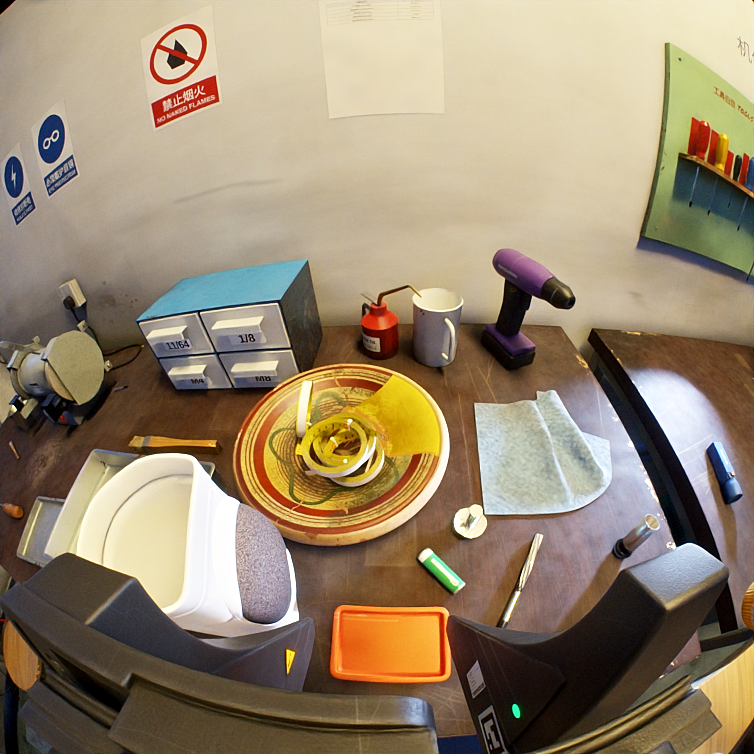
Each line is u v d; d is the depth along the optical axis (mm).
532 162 441
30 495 371
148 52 228
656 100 265
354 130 425
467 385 549
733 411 436
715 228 409
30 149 269
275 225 560
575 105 337
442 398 529
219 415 528
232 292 477
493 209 523
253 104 372
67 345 436
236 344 494
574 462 409
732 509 288
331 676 238
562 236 543
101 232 514
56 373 417
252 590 182
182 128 382
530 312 689
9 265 496
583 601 269
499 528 356
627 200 452
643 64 215
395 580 320
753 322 574
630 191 435
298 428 407
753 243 385
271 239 583
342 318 729
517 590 288
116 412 549
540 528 348
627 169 403
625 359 585
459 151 446
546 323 708
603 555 305
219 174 469
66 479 412
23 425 498
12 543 280
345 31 277
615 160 397
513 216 528
